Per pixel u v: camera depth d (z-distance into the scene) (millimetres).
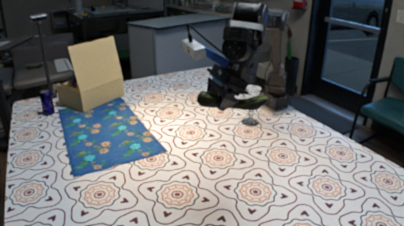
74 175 962
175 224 788
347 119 3140
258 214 823
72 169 992
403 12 2351
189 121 1343
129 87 1729
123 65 4887
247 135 1233
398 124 2078
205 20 3451
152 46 3130
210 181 960
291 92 3695
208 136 1224
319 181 954
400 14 2378
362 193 890
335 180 956
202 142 1180
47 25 6076
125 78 4280
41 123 1307
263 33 677
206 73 1973
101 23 6695
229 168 1025
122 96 1604
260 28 637
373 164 1034
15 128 1258
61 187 908
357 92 3182
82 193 888
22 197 851
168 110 1446
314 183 945
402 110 2263
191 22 3293
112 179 958
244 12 661
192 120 1352
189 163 1050
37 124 1297
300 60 3631
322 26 3379
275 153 1111
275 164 1046
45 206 824
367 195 880
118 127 1275
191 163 1050
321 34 3423
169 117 1377
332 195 888
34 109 1447
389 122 2141
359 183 937
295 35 3602
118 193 896
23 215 782
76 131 1236
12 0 5481
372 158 1070
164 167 1026
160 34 3114
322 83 3590
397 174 972
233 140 1196
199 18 3610
